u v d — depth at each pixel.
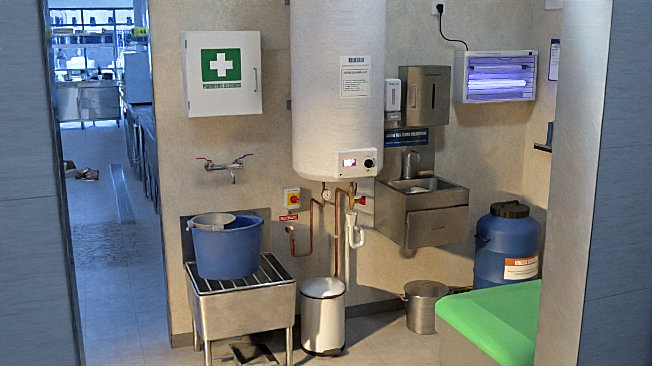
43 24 0.759
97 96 11.478
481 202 4.000
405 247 3.873
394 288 3.912
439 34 3.633
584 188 1.156
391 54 3.554
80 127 11.829
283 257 3.598
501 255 3.628
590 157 1.134
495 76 3.819
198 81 3.083
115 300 4.107
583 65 1.130
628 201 1.182
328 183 3.595
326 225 3.649
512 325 1.729
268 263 3.334
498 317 1.779
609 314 1.232
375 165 3.095
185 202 3.327
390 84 3.488
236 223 3.287
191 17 3.129
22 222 0.812
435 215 3.406
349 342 3.537
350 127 3.029
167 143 3.226
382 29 3.045
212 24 3.172
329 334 3.355
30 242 0.821
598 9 1.083
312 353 3.387
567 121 1.182
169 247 3.351
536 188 3.947
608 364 1.264
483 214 4.026
